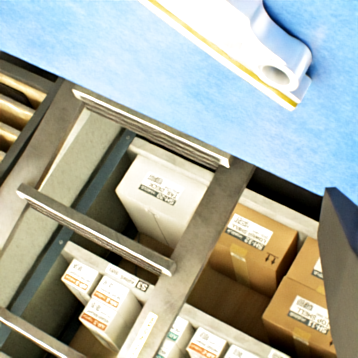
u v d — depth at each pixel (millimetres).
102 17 230
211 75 225
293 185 2405
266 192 2570
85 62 265
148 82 252
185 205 2403
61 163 2265
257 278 2460
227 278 2720
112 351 2677
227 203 1689
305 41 185
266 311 2255
